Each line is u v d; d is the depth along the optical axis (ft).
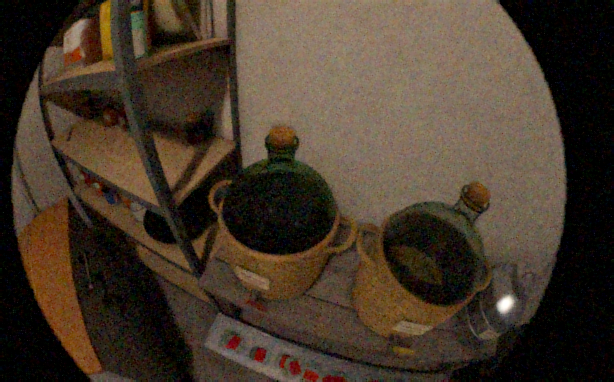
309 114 2.274
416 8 1.308
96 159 2.419
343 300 2.205
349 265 2.534
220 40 1.826
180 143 2.741
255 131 2.647
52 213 2.003
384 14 1.449
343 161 2.463
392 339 1.679
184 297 3.938
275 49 1.968
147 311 3.559
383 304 1.593
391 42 1.574
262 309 1.823
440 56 1.468
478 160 1.823
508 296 1.277
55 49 2.062
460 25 1.218
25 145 2.161
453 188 2.116
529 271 1.171
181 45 1.672
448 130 1.808
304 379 2.294
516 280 1.257
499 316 1.259
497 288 1.436
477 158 1.817
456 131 1.777
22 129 1.904
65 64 1.851
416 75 1.655
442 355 1.631
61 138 2.888
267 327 2.867
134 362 1.647
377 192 2.536
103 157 2.457
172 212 1.931
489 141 1.666
